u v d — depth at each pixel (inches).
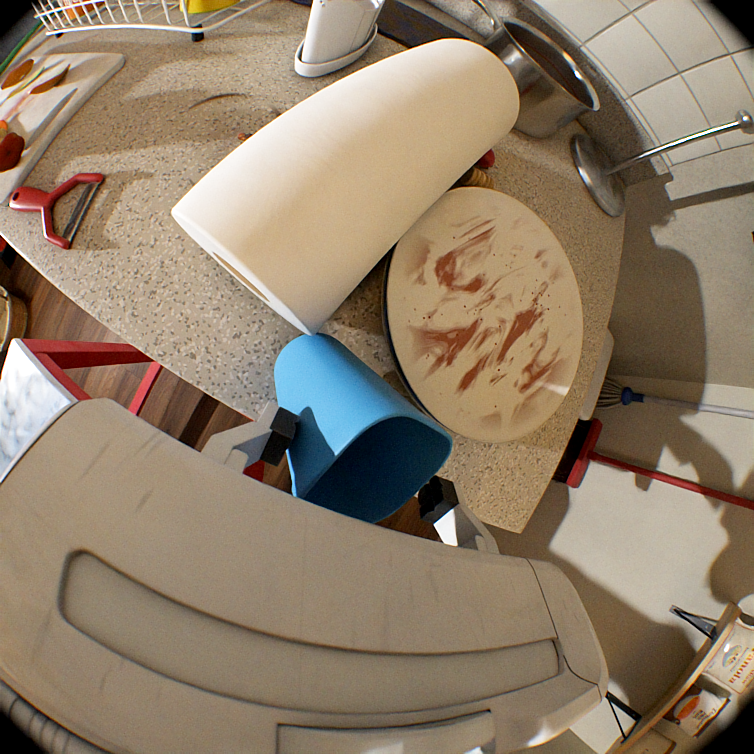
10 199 3.60
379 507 5.55
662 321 21.76
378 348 8.38
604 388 35.04
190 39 5.06
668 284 17.65
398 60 4.02
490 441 8.27
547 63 7.78
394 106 3.86
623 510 26.51
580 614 2.83
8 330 21.66
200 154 6.29
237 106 6.38
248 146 3.68
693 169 7.99
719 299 13.45
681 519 18.54
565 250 10.72
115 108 4.81
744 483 12.48
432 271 7.84
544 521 36.58
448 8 7.79
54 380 8.72
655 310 21.46
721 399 19.18
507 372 8.99
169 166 6.03
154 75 5.03
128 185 5.67
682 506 19.23
